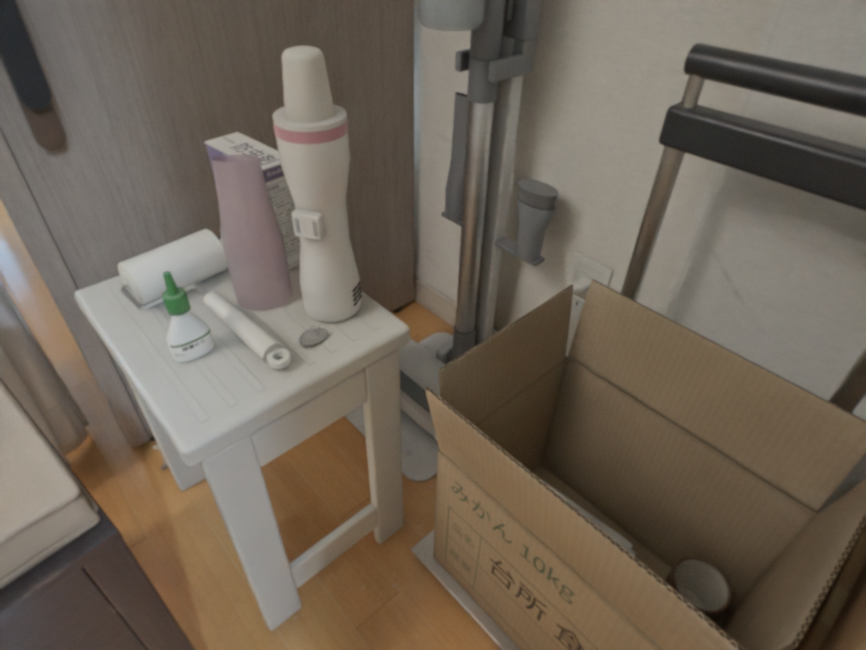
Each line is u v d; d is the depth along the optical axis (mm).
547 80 763
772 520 604
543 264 917
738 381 574
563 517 449
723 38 583
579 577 508
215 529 817
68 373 1062
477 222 830
